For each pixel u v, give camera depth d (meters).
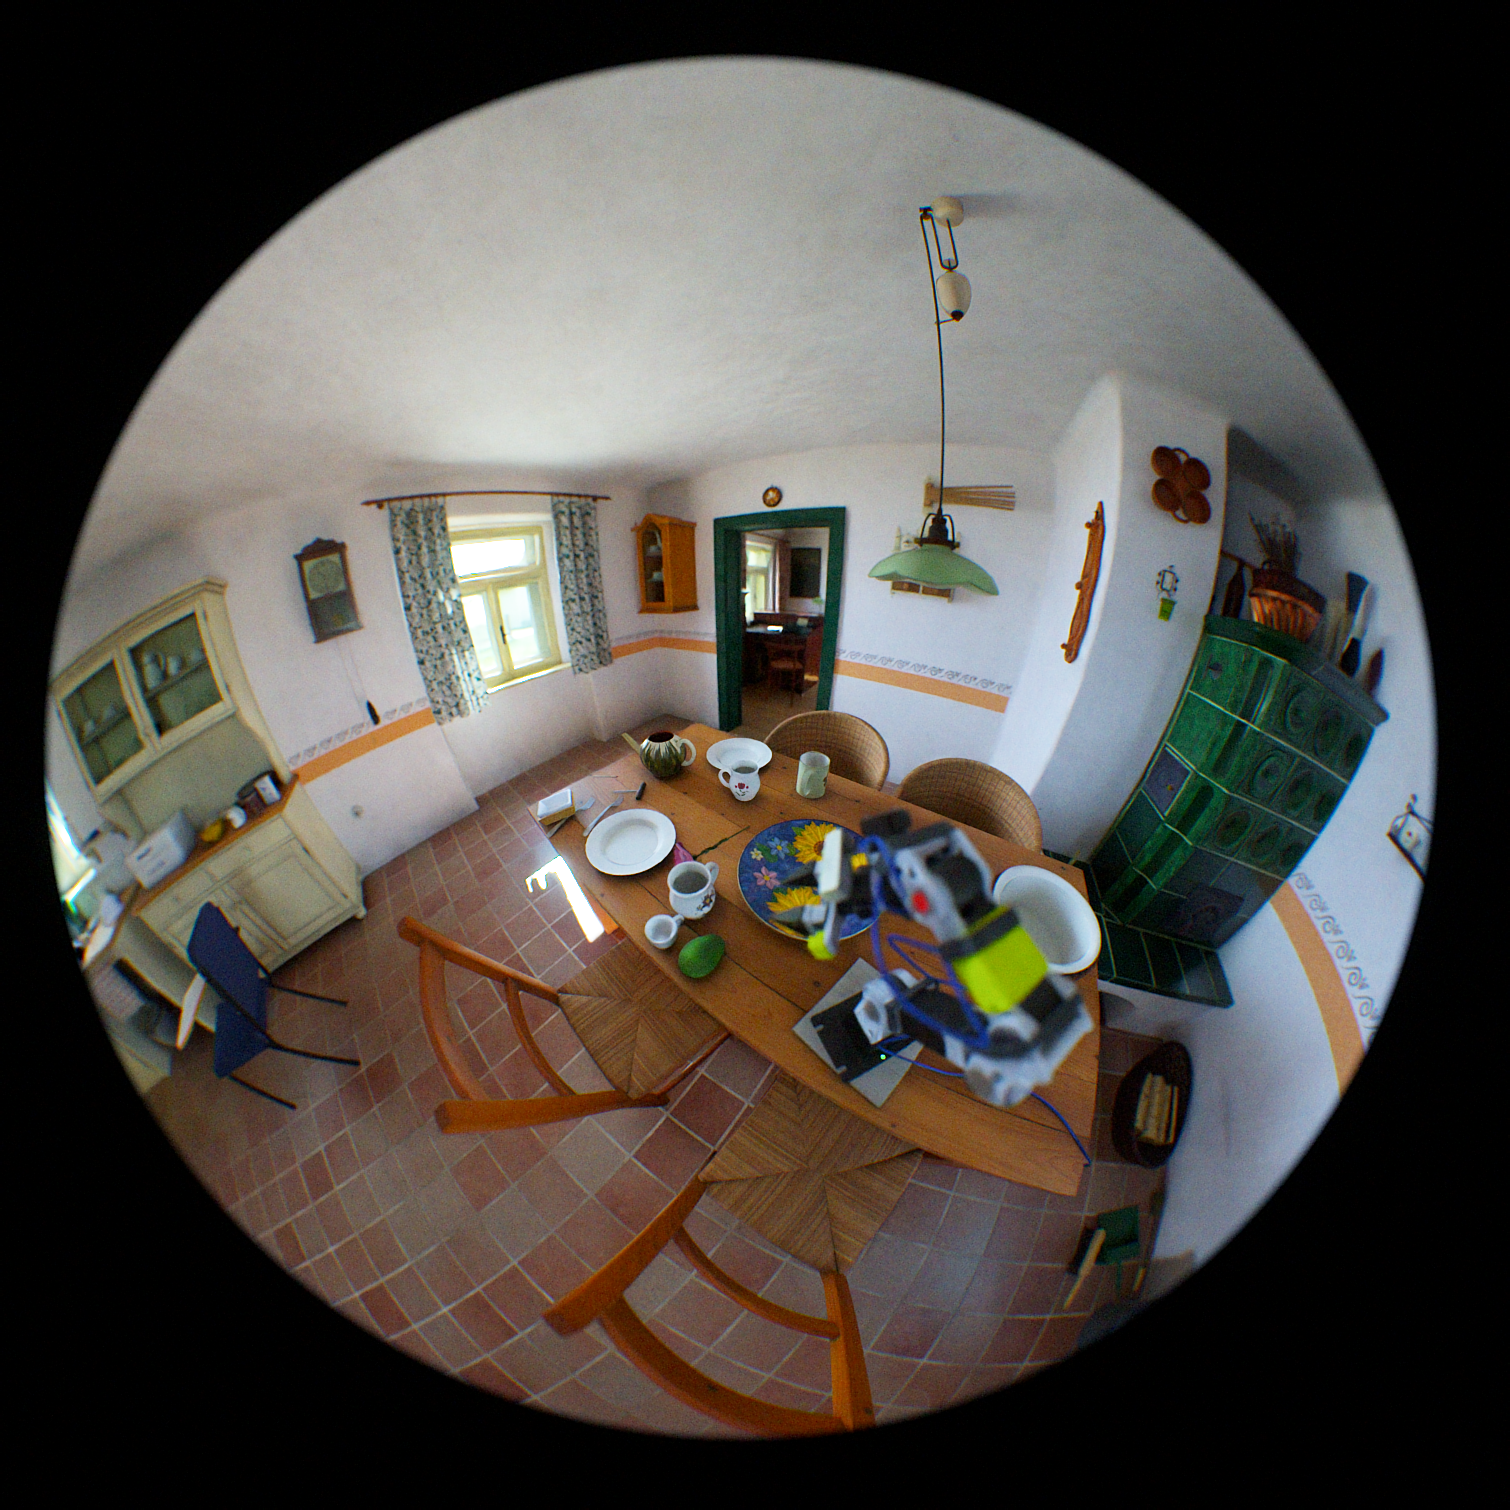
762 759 1.163
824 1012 0.431
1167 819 0.556
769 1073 0.792
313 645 0.835
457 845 1.654
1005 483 1.102
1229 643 0.317
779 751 1.534
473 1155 0.365
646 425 1.215
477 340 0.347
